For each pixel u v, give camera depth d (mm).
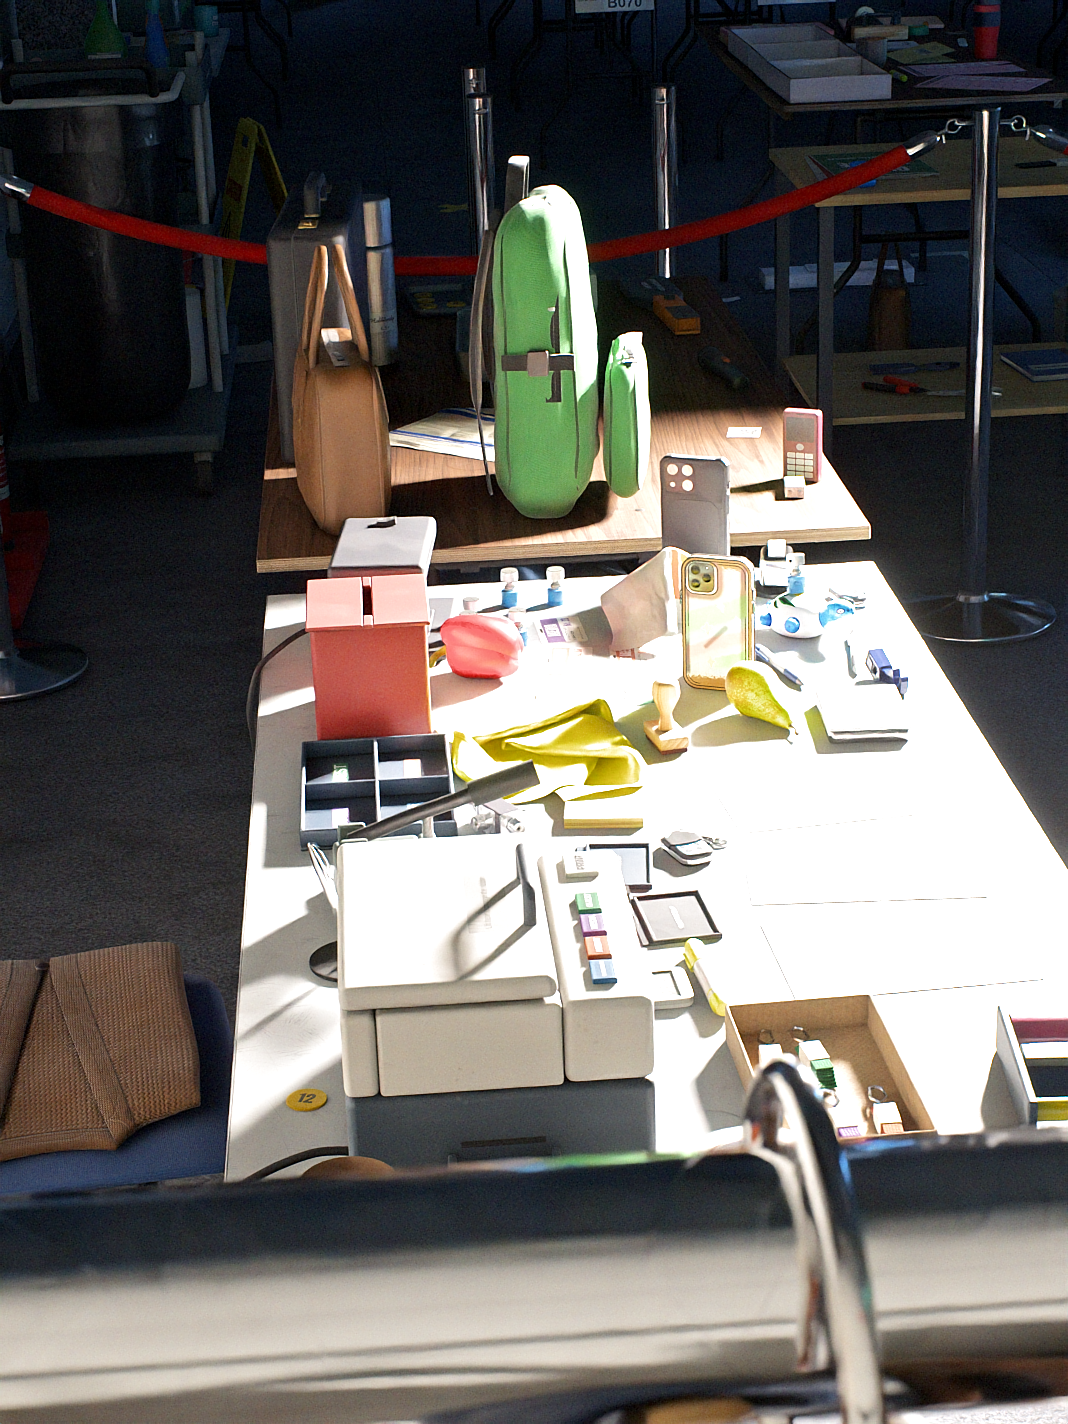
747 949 2251
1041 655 4960
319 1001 2189
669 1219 227
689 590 2801
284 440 3567
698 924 2296
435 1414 225
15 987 2679
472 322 3216
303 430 3277
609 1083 1845
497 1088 1838
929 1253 226
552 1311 223
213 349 6370
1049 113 11081
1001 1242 226
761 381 3925
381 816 2537
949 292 7918
